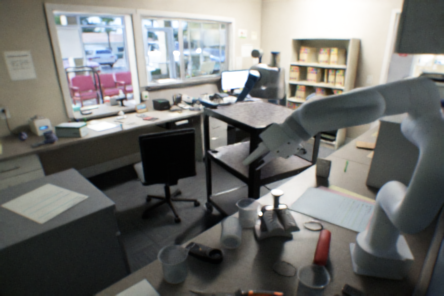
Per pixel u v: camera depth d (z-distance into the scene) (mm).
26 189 1156
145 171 2069
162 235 2188
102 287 1131
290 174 1860
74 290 1033
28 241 852
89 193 1132
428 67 7197
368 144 1675
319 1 3761
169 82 3638
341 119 529
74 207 1029
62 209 1010
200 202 2667
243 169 1895
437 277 505
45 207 1020
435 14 822
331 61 3635
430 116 536
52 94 2624
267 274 727
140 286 661
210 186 2388
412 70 4423
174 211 2368
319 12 3816
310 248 823
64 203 1050
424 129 511
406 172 1068
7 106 2371
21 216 963
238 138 4495
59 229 921
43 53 2456
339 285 685
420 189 512
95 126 2674
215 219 2403
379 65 3512
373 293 656
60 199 1078
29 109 2513
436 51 854
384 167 1125
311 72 3896
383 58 3449
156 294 639
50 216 965
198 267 752
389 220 658
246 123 1659
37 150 2076
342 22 3649
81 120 2823
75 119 2820
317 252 742
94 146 3113
